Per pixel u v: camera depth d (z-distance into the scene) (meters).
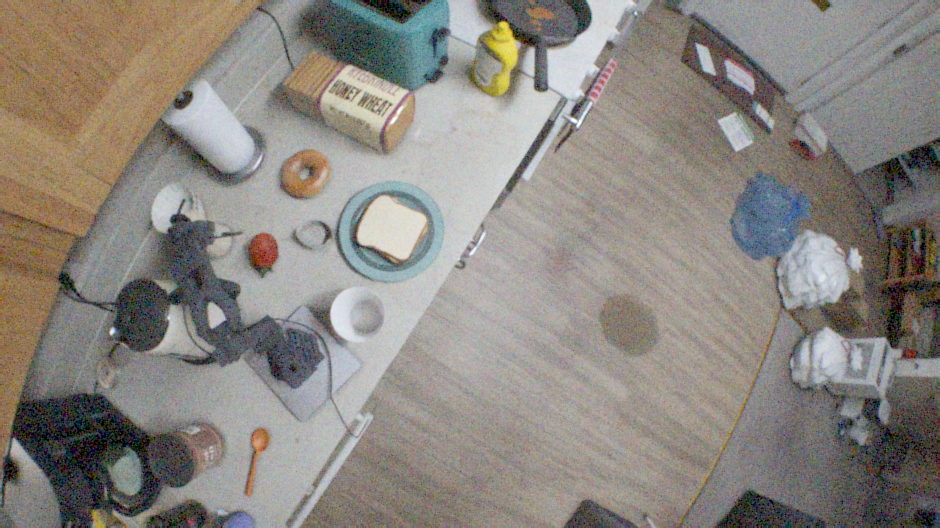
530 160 1.188
